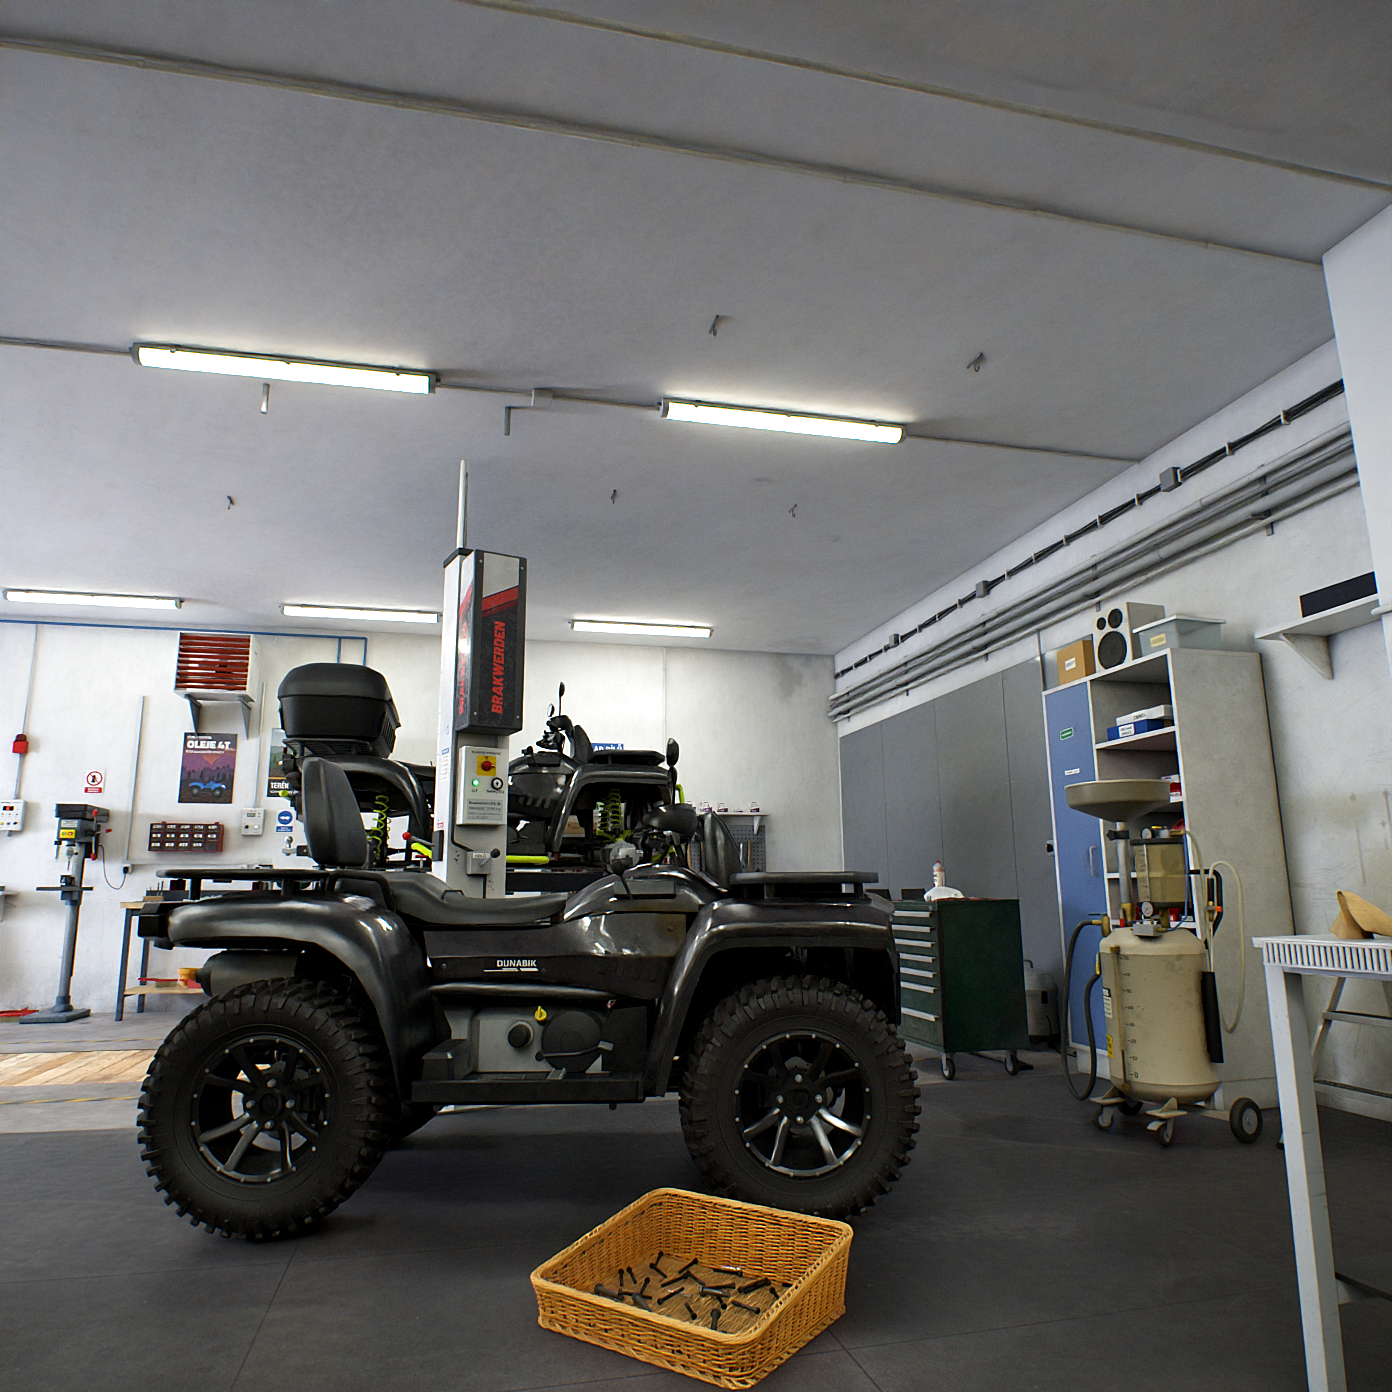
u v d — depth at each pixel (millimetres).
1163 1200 2796
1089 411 4668
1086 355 4172
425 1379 1805
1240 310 3841
